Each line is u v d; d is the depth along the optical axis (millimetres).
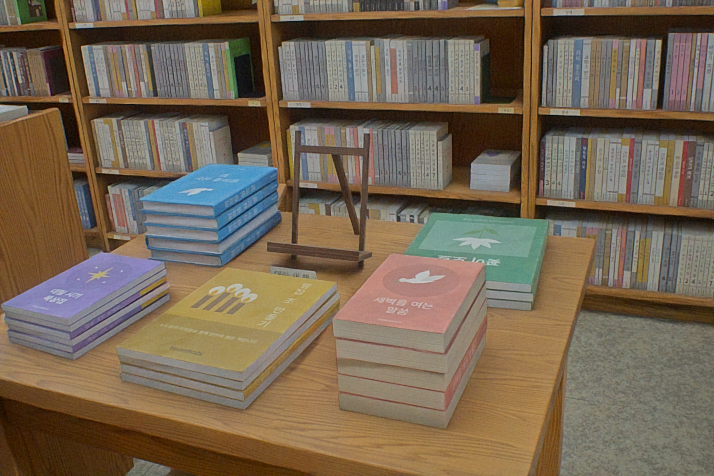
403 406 729
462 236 1095
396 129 2525
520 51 2534
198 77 2737
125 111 3099
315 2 2448
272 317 867
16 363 887
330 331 921
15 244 1285
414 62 2392
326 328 929
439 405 713
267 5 2491
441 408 713
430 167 2508
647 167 2228
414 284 787
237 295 929
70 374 857
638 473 1707
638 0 2068
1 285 1264
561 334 880
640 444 1806
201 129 2816
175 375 800
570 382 2084
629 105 2183
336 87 2534
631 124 2479
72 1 2834
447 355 692
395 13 2334
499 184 2459
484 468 662
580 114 2227
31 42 3367
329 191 2862
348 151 1084
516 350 852
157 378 812
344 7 2416
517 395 767
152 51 2773
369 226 1262
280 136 2661
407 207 2678
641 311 2416
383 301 753
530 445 689
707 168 2160
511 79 2582
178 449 838
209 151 2838
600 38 2180
